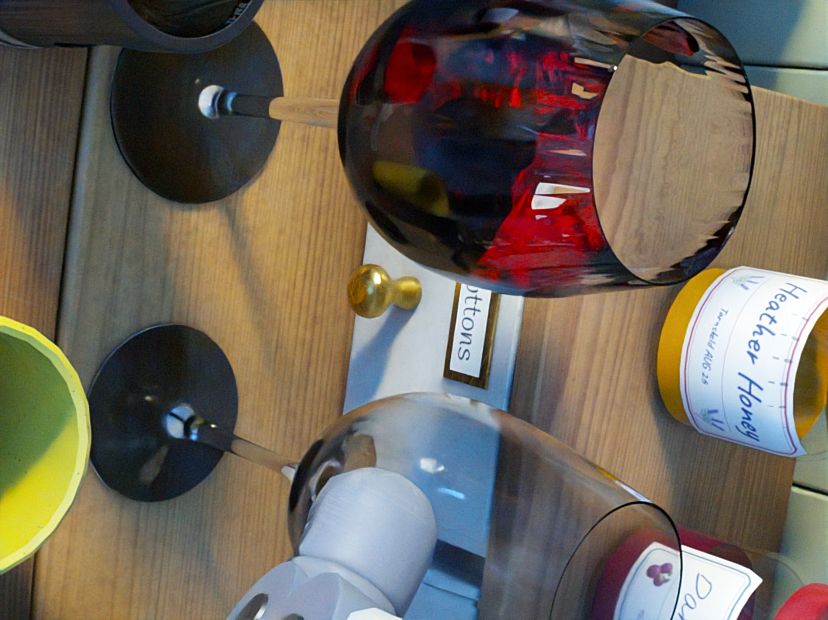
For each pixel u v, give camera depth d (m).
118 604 0.538
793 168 0.602
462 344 0.540
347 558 0.180
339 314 0.590
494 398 0.530
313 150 0.566
